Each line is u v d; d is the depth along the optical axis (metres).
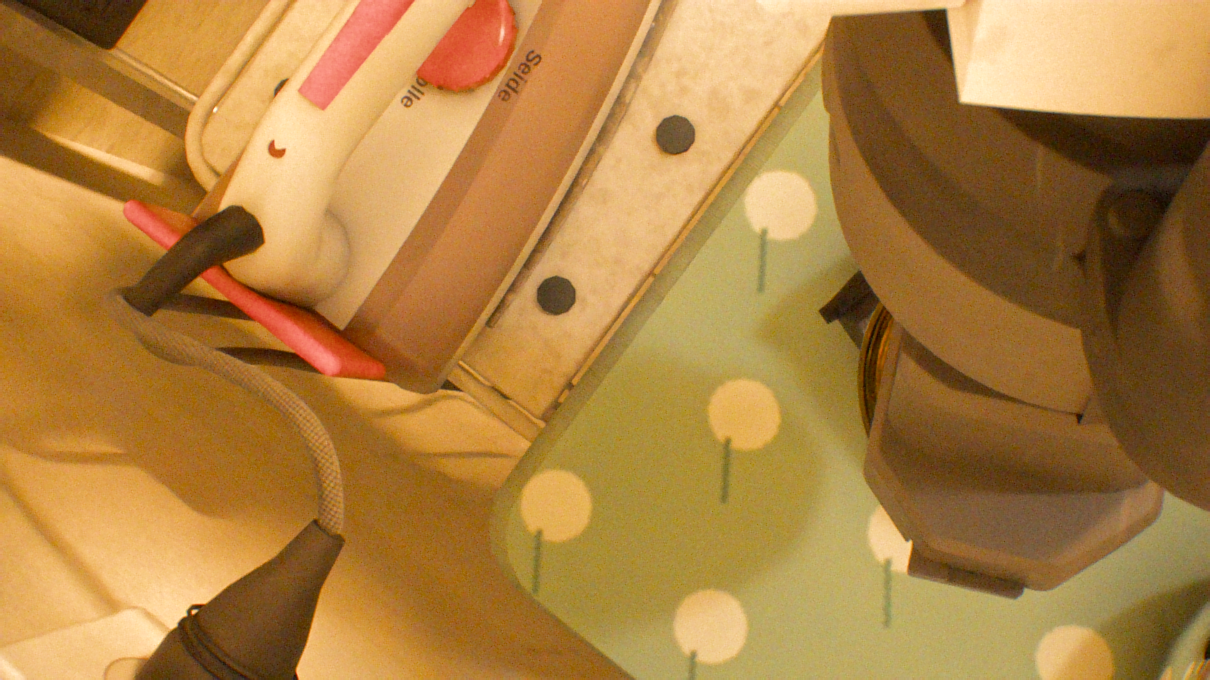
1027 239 0.175
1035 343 0.206
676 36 0.610
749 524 0.572
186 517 0.560
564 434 0.585
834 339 0.572
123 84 0.883
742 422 0.575
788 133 0.579
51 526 0.473
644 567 0.577
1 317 0.626
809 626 0.567
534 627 0.746
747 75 0.605
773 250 0.577
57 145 1.048
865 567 0.565
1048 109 0.151
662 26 0.599
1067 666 0.552
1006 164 0.172
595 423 0.583
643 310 0.586
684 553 0.575
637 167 0.609
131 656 0.406
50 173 0.949
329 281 0.531
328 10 0.632
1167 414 0.152
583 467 0.583
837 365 0.571
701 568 0.574
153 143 1.204
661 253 0.606
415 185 0.539
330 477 0.385
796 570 0.569
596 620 0.579
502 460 1.101
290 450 0.740
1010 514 0.282
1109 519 0.279
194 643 0.383
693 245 0.584
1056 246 0.172
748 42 0.605
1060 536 0.280
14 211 0.801
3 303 0.645
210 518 0.576
